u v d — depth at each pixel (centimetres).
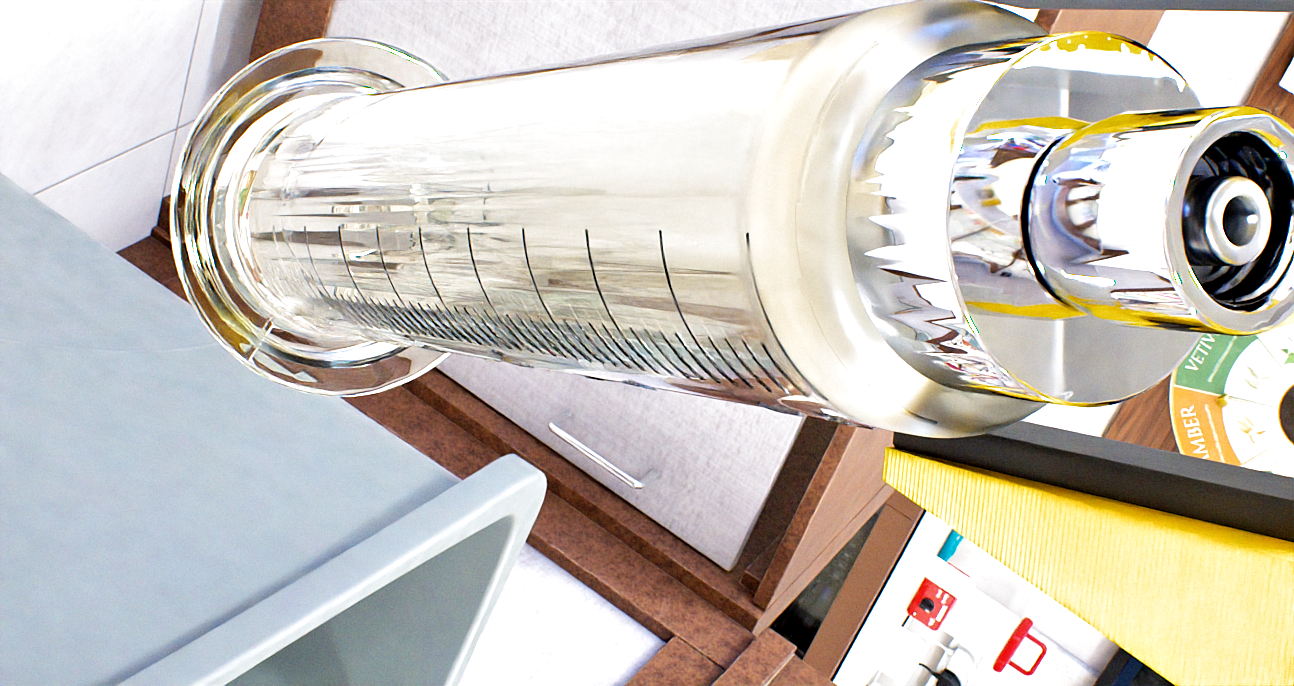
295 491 102.3
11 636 84.4
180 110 226.1
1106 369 9.6
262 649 88.8
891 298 9.8
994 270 9.3
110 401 102.2
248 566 95.1
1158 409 339.4
